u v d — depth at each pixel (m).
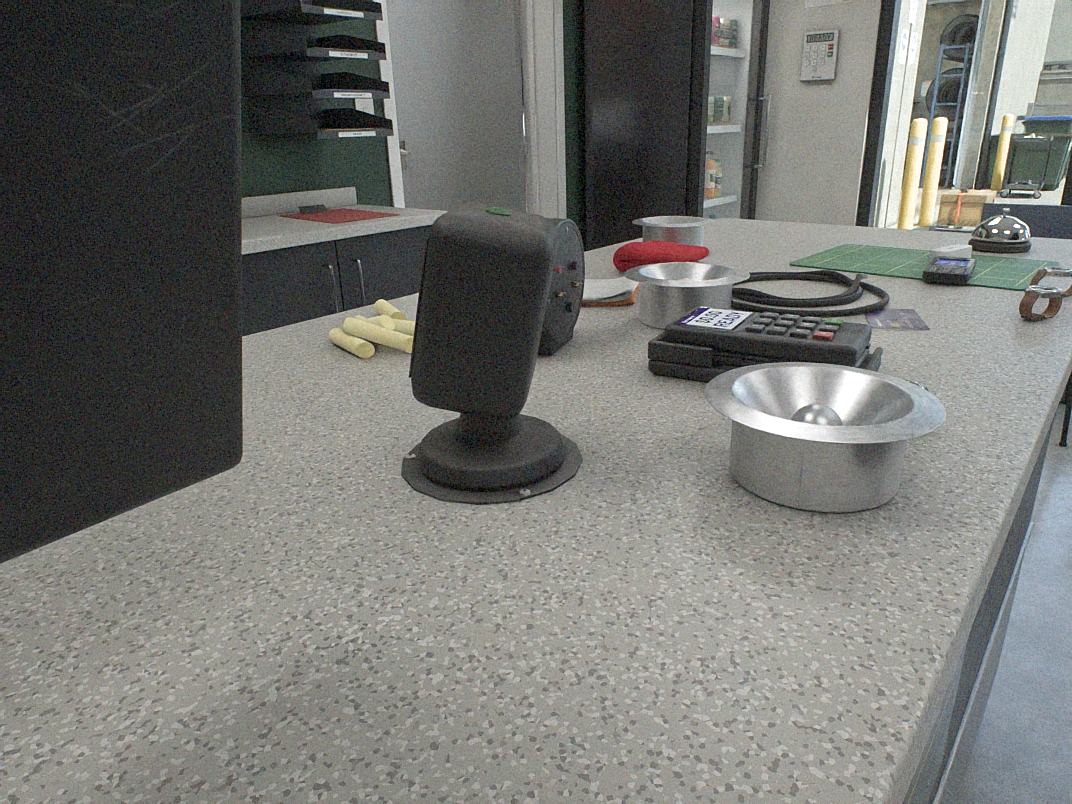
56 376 0.205
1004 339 0.689
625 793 0.235
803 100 3.374
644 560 0.358
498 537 0.382
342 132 2.088
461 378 0.405
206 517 0.409
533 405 0.558
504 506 0.412
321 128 2.394
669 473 0.446
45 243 0.187
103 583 0.351
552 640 0.305
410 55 3.706
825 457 0.385
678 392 0.577
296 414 0.553
